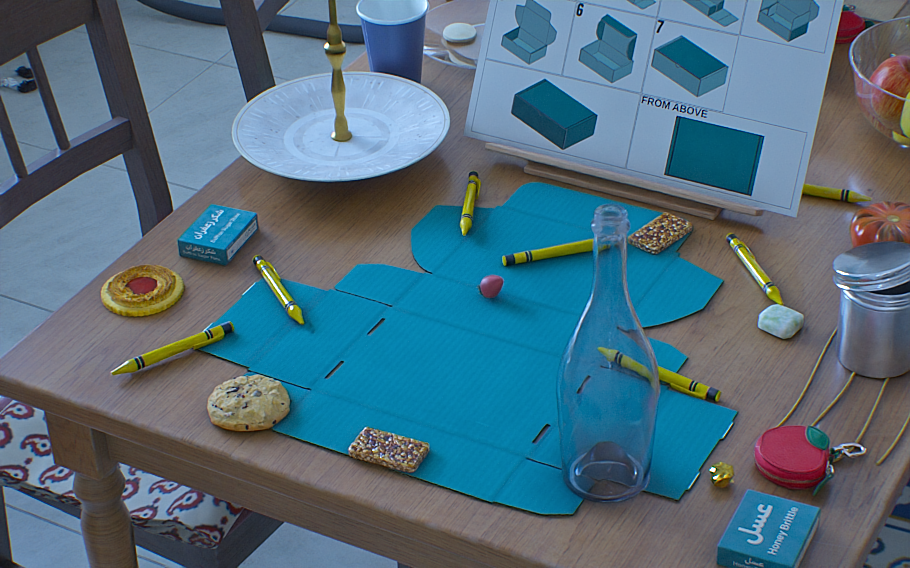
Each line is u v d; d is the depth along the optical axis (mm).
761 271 2077
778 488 1805
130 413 1934
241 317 2059
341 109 2294
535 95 2282
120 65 2540
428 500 1810
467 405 1921
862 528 1754
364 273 2119
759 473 1824
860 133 2336
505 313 2048
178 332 2046
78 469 2074
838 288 2068
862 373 1937
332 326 2040
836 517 1768
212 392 1958
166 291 2085
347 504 1824
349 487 1829
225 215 2191
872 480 1808
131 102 2566
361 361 1987
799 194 2149
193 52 4209
